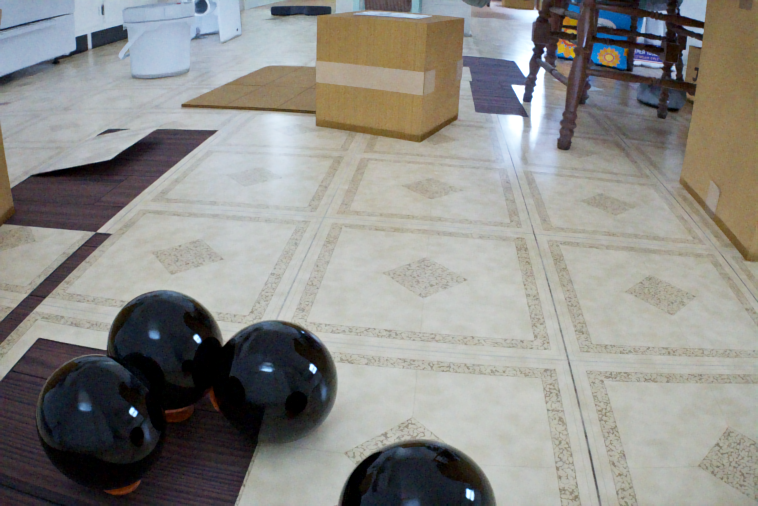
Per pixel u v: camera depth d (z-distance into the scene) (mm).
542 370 572
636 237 863
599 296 703
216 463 449
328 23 1220
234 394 427
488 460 463
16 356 541
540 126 1428
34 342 567
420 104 1208
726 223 887
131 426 360
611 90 1993
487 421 505
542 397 535
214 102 1506
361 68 1231
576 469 451
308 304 668
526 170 1115
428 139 1267
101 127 1330
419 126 1229
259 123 1348
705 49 973
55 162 1076
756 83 775
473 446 477
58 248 763
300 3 5466
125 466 357
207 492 421
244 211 893
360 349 597
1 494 382
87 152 1094
